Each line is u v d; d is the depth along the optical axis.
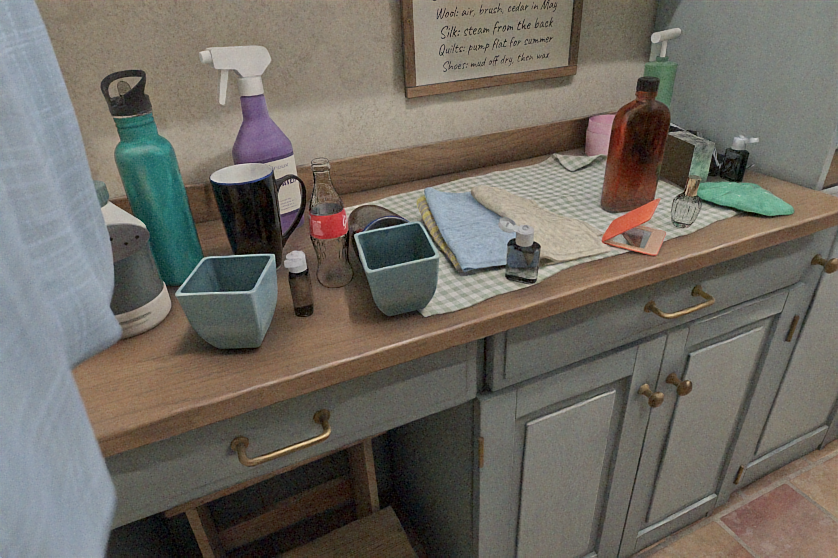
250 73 0.791
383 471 1.459
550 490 0.970
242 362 0.605
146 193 0.686
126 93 0.639
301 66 0.944
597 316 0.802
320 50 0.946
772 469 1.479
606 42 1.178
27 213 0.185
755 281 0.936
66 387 0.144
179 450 0.605
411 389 0.711
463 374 0.739
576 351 0.819
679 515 1.242
